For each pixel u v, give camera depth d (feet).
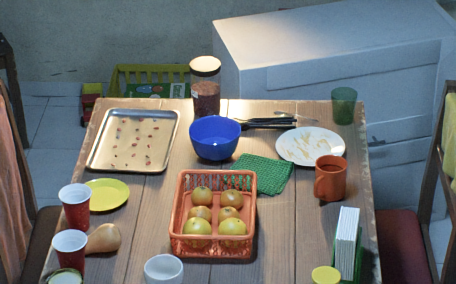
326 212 8.537
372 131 11.312
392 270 9.332
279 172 8.968
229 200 8.489
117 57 14.522
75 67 14.657
